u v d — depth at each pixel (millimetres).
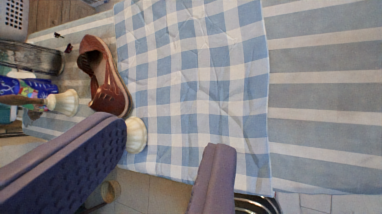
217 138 326
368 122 232
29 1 1457
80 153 58
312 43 263
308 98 263
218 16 332
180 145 362
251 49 302
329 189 249
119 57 453
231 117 315
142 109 412
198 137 344
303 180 263
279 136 279
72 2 1640
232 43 318
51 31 618
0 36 1328
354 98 239
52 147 54
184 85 362
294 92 272
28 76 628
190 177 347
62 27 585
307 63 265
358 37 239
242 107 307
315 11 262
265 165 287
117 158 82
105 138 70
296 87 271
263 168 288
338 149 245
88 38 462
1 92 487
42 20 1457
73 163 56
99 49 438
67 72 564
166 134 379
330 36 253
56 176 51
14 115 731
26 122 671
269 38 291
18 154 998
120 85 417
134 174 1638
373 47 232
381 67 228
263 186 285
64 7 1587
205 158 61
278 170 279
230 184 54
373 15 233
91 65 491
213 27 336
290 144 272
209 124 334
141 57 418
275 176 280
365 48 235
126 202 1674
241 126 306
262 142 290
